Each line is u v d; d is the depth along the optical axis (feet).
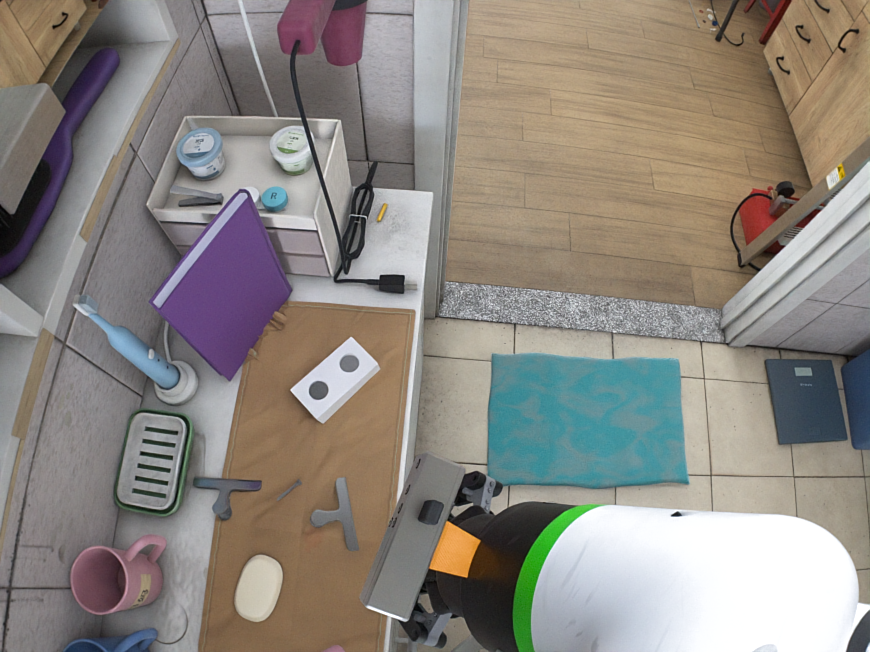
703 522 0.699
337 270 2.448
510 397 5.061
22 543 1.405
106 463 1.927
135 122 1.291
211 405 2.200
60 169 1.142
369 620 1.915
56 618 1.547
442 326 5.323
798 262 4.140
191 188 2.155
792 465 4.934
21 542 1.401
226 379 2.246
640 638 0.601
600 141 6.343
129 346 1.754
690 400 5.150
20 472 1.414
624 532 0.768
